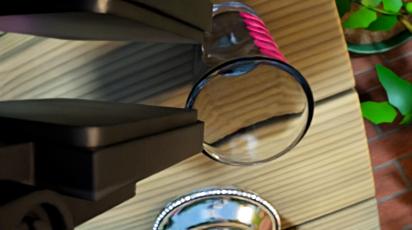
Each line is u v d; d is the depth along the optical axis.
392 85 0.527
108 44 0.227
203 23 0.070
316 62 0.243
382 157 0.779
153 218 0.305
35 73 0.233
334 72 0.247
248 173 0.287
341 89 0.254
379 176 0.748
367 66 1.004
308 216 0.318
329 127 0.270
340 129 0.272
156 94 0.247
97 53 0.230
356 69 1.012
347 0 0.632
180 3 0.059
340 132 0.273
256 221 0.289
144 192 0.290
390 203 0.694
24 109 0.056
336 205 0.314
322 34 0.233
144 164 0.053
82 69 0.234
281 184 0.295
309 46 0.237
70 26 0.057
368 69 0.994
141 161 0.052
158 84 0.244
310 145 0.278
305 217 0.318
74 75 0.236
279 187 0.297
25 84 0.236
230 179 0.289
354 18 0.644
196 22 0.067
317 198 0.307
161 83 0.243
